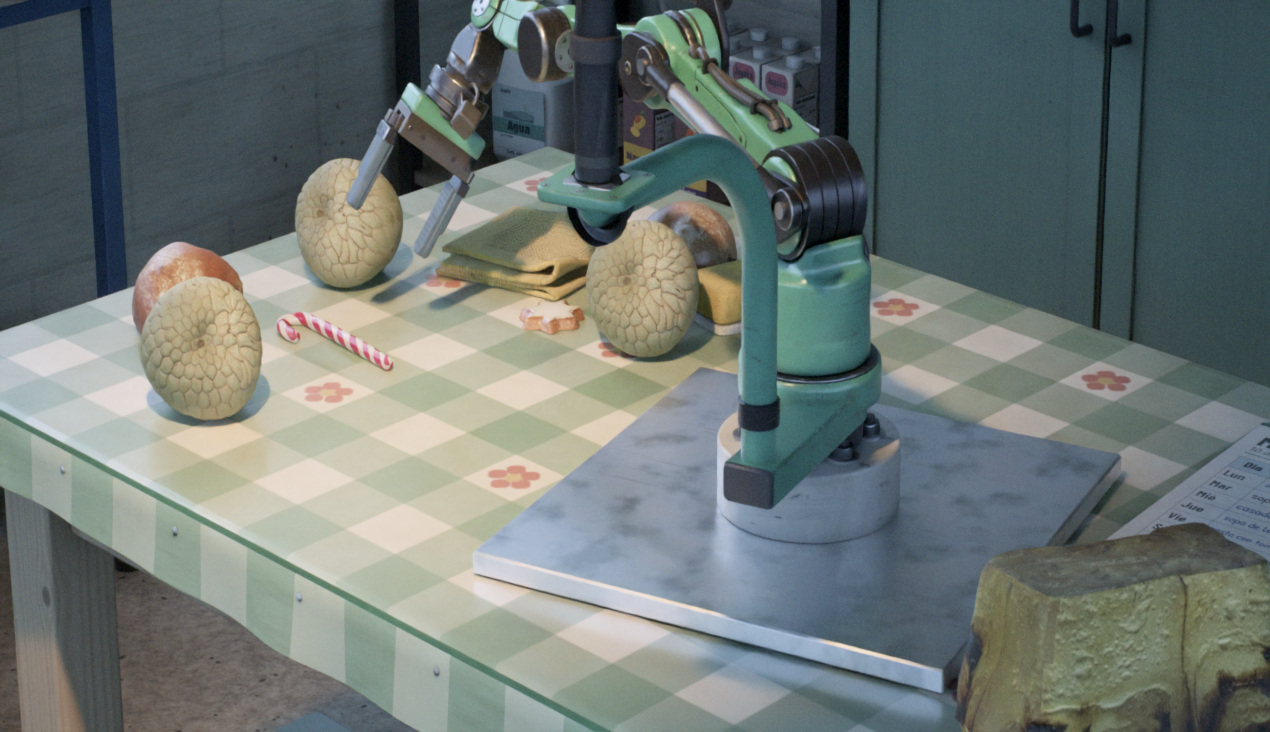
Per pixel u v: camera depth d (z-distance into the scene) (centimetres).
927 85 400.8
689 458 226.2
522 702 197.6
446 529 219.2
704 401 236.5
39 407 241.3
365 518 221.1
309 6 478.9
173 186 465.2
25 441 239.5
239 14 468.3
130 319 259.5
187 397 235.0
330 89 485.8
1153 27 370.9
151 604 395.9
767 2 503.7
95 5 381.9
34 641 254.6
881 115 408.2
